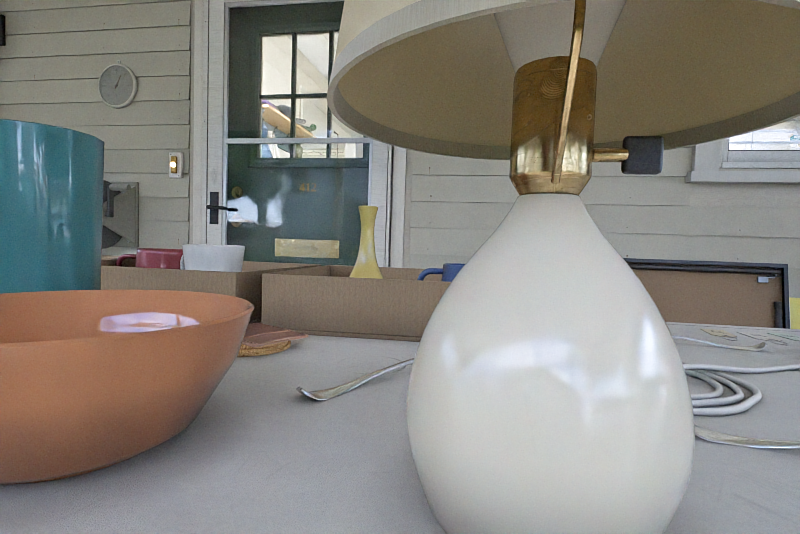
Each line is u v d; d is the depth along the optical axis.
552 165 0.176
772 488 0.225
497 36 0.270
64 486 0.205
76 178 0.361
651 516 0.146
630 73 0.250
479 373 0.154
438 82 0.264
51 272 0.352
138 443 0.214
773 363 0.490
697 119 0.226
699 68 0.221
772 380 0.422
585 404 0.141
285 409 0.308
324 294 0.550
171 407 0.217
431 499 0.176
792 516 0.201
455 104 0.272
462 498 0.157
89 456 0.198
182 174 2.113
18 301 0.297
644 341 0.152
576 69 0.148
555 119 0.175
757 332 0.687
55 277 0.354
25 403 0.170
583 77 0.175
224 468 0.226
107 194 1.962
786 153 1.737
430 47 0.256
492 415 0.148
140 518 0.184
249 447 0.250
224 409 0.305
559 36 0.171
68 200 0.357
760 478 0.234
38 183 0.341
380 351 0.484
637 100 0.250
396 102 0.248
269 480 0.216
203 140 2.062
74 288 0.366
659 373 0.150
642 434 0.142
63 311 0.313
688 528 0.190
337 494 0.206
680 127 0.234
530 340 0.150
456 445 0.156
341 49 0.152
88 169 0.372
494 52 0.271
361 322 0.545
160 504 0.194
